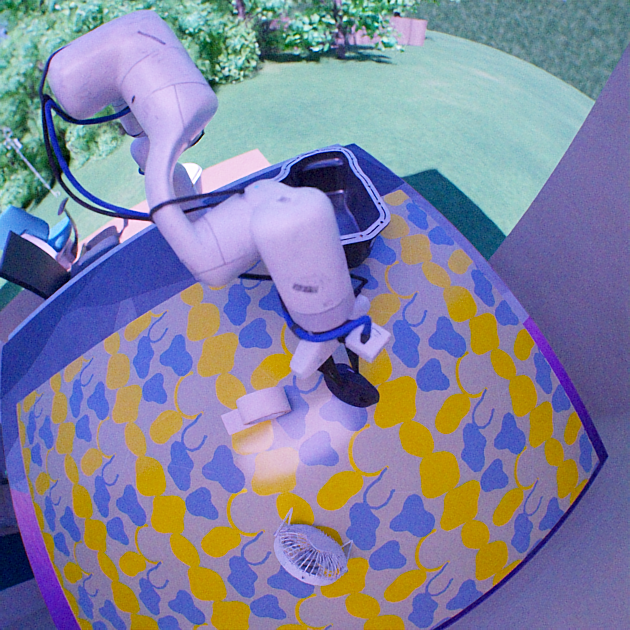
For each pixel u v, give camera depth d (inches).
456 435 16.79
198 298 23.09
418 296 21.89
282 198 8.18
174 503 15.49
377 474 16.19
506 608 9.53
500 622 8.50
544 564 11.27
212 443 17.69
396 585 11.96
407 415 17.86
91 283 25.24
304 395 19.03
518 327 19.94
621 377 19.24
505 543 12.08
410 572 12.37
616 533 7.80
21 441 16.71
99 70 4.91
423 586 11.61
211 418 18.52
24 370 20.68
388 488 15.66
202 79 7.10
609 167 13.54
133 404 19.05
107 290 24.51
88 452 16.96
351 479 16.18
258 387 19.45
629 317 16.99
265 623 10.78
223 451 17.42
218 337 21.36
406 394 18.53
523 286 34.17
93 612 9.11
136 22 4.54
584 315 24.12
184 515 15.09
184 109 6.85
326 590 12.24
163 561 13.04
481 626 9.20
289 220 7.33
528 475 14.34
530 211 27.14
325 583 9.59
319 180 25.76
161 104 6.54
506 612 9.12
